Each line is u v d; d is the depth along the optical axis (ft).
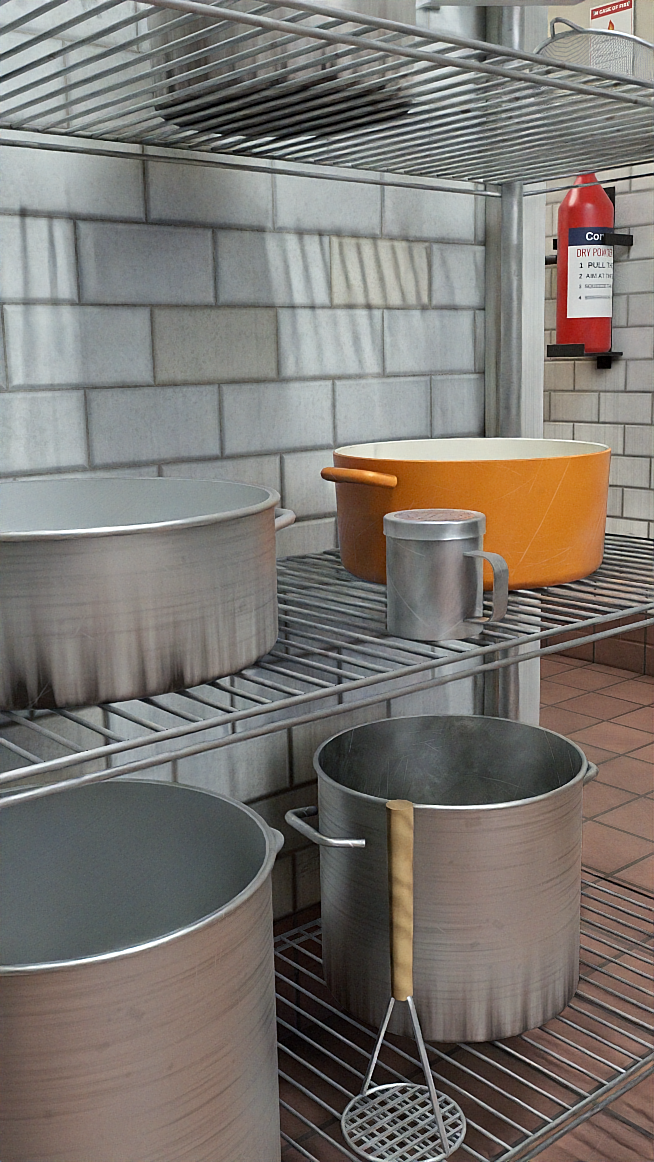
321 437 4.137
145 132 3.212
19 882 3.241
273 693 4.145
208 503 3.019
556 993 3.548
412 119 4.222
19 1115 2.319
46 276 3.379
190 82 2.832
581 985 4.732
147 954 2.343
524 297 4.646
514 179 4.290
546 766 3.960
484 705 4.901
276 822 4.234
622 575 3.476
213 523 2.327
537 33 4.498
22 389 3.376
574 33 3.415
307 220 3.971
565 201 8.633
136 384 3.619
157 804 3.229
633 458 9.026
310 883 4.385
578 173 4.175
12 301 3.321
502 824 3.328
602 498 3.376
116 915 3.321
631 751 7.472
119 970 2.317
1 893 3.218
